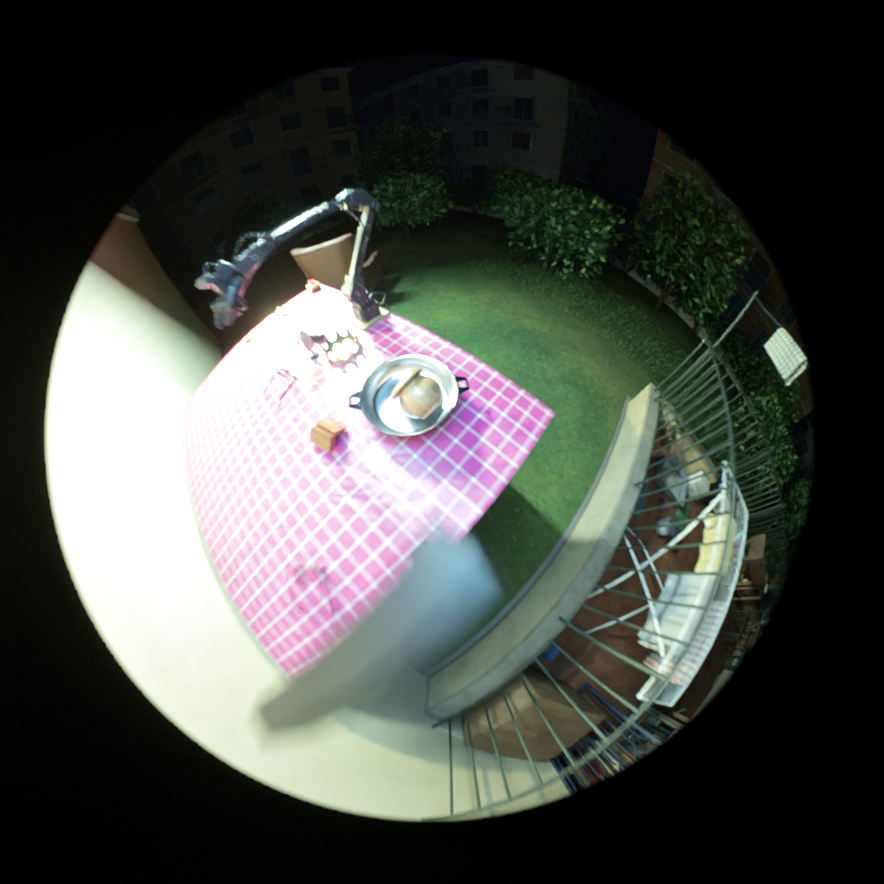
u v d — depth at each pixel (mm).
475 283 2304
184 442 688
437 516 538
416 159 2300
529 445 601
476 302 2109
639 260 2303
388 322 852
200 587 347
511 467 578
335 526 534
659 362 1761
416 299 2174
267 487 583
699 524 922
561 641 837
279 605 426
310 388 731
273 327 955
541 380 1640
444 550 58
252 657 297
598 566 757
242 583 443
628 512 843
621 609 840
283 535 521
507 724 319
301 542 514
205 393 811
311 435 617
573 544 1029
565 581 816
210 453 648
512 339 1843
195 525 528
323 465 607
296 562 489
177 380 873
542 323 1951
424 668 849
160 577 203
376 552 505
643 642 281
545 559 1118
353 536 523
